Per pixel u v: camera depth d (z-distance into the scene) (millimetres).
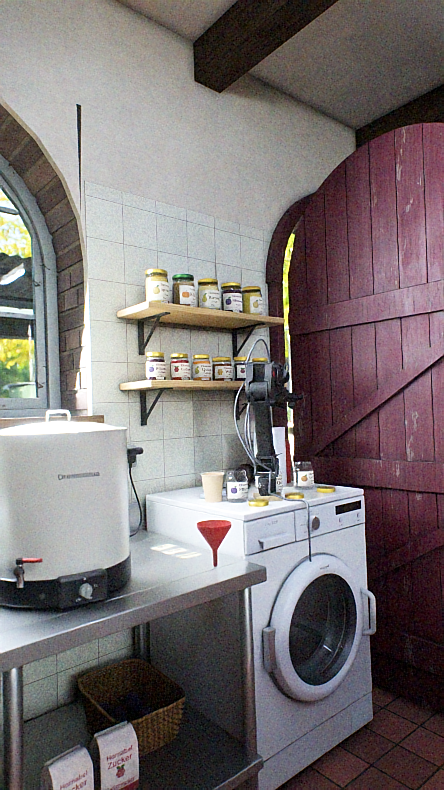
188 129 2179
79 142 1874
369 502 2138
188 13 2051
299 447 2409
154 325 1905
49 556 1176
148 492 1987
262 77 2454
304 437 2386
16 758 1023
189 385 1857
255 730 1430
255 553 1552
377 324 2098
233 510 1583
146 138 2043
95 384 1861
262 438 1722
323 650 1802
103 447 1249
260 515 1562
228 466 2253
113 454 1278
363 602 1882
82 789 1235
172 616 1814
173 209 2112
